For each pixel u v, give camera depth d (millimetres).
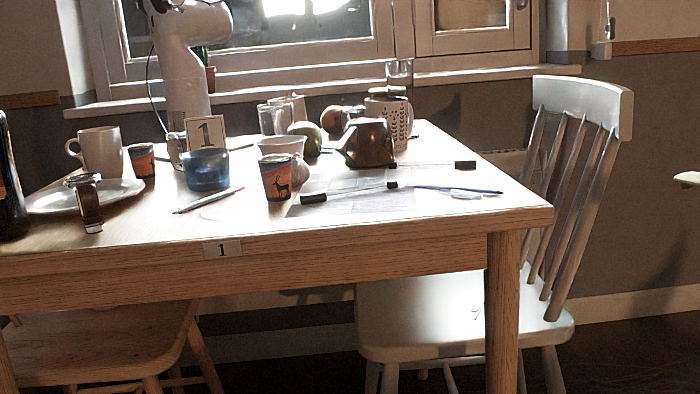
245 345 1716
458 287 1098
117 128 962
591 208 870
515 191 717
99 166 949
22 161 1530
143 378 963
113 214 769
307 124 1047
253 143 1224
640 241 1718
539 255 1066
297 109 1199
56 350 975
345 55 1660
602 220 1690
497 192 704
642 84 1581
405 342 915
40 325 1076
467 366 1606
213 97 1488
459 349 907
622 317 1775
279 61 1652
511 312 716
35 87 1478
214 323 1702
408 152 1019
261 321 1710
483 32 1666
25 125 1504
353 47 1655
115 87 1639
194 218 718
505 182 764
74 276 679
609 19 1423
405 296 1079
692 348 1580
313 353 1738
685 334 1656
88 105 1554
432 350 904
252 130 1548
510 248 690
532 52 1687
